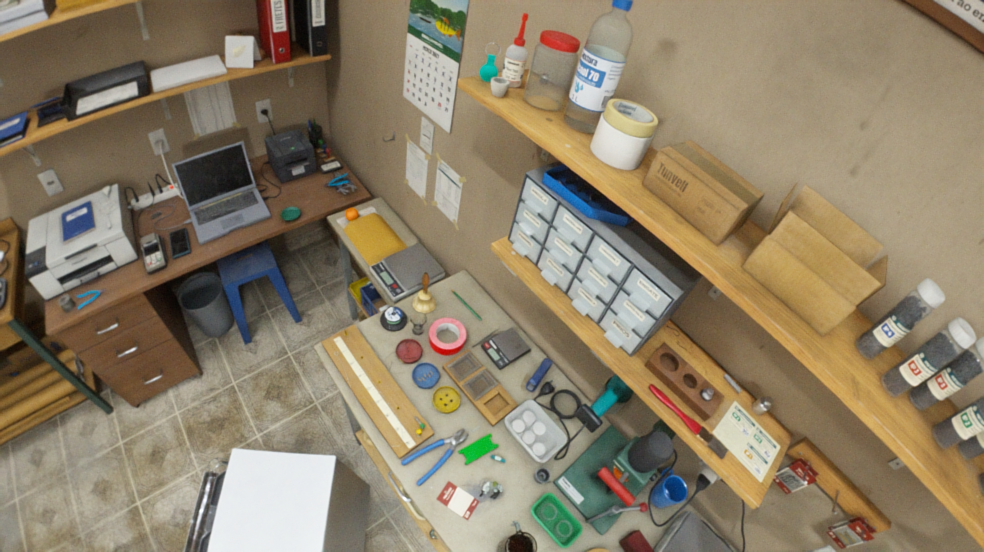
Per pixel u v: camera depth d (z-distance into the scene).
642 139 0.653
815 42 0.494
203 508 1.397
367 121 1.722
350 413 1.524
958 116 0.381
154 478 1.424
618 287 0.779
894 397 0.469
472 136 1.213
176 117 1.482
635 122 0.633
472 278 1.518
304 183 1.837
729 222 0.573
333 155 2.025
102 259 1.238
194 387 1.760
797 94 0.548
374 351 1.233
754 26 0.551
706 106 0.673
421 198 1.612
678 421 0.745
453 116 1.243
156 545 1.250
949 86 0.376
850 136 0.511
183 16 1.244
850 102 0.492
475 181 1.294
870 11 0.417
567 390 1.260
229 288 1.731
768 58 0.558
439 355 1.275
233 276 1.746
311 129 2.020
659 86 0.724
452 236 1.543
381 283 1.521
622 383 1.010
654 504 1.068
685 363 0.815
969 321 0.446
